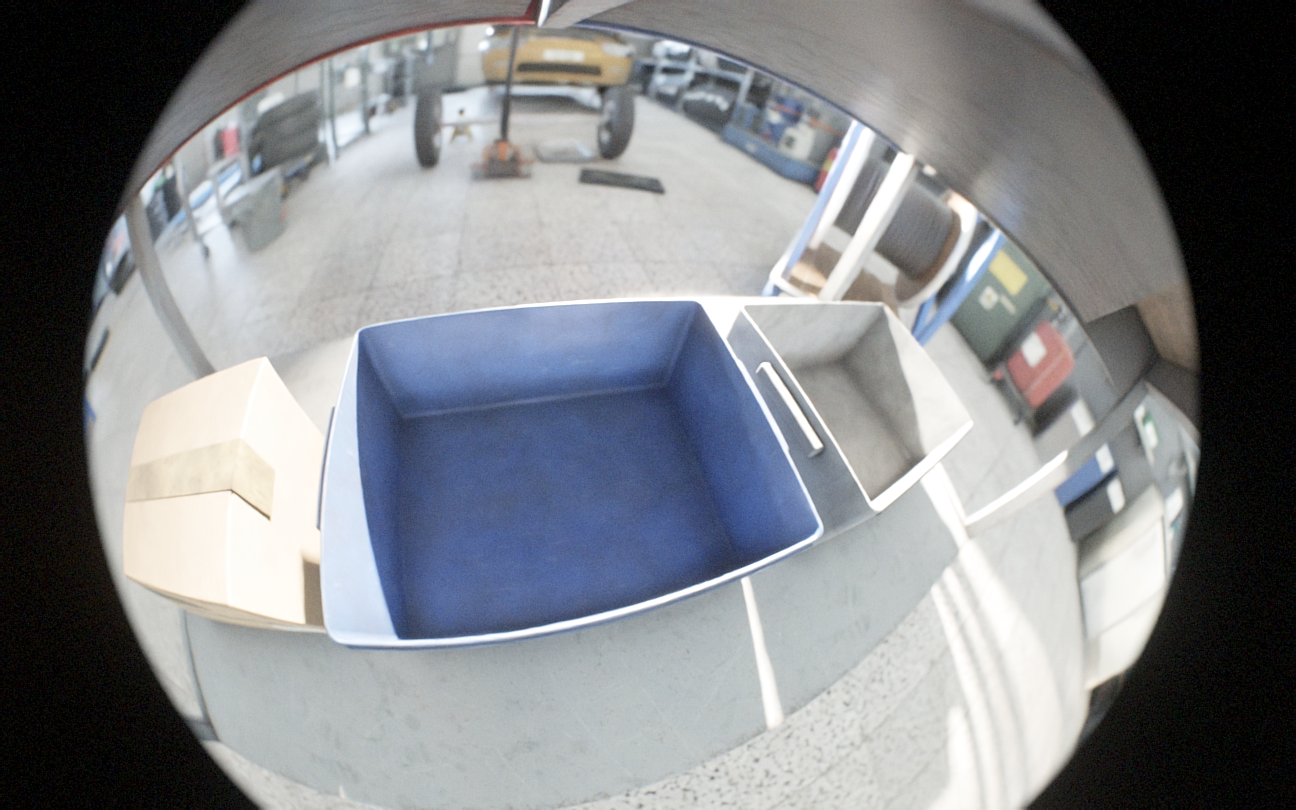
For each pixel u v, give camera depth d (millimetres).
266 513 169
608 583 354
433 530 339
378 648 143
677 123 3582
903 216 812
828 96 329
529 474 411
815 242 1025
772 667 322
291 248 882
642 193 1576
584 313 379
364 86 1560
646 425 492
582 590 344
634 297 1020
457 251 1005
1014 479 992
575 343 413
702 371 432
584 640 314
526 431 445
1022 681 378
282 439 222
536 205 1292
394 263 917
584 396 498
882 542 453
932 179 1877
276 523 182
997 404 1345
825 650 340
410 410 407
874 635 356
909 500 516
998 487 924
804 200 2381
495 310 336
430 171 1435
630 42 4933
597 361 453
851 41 84
